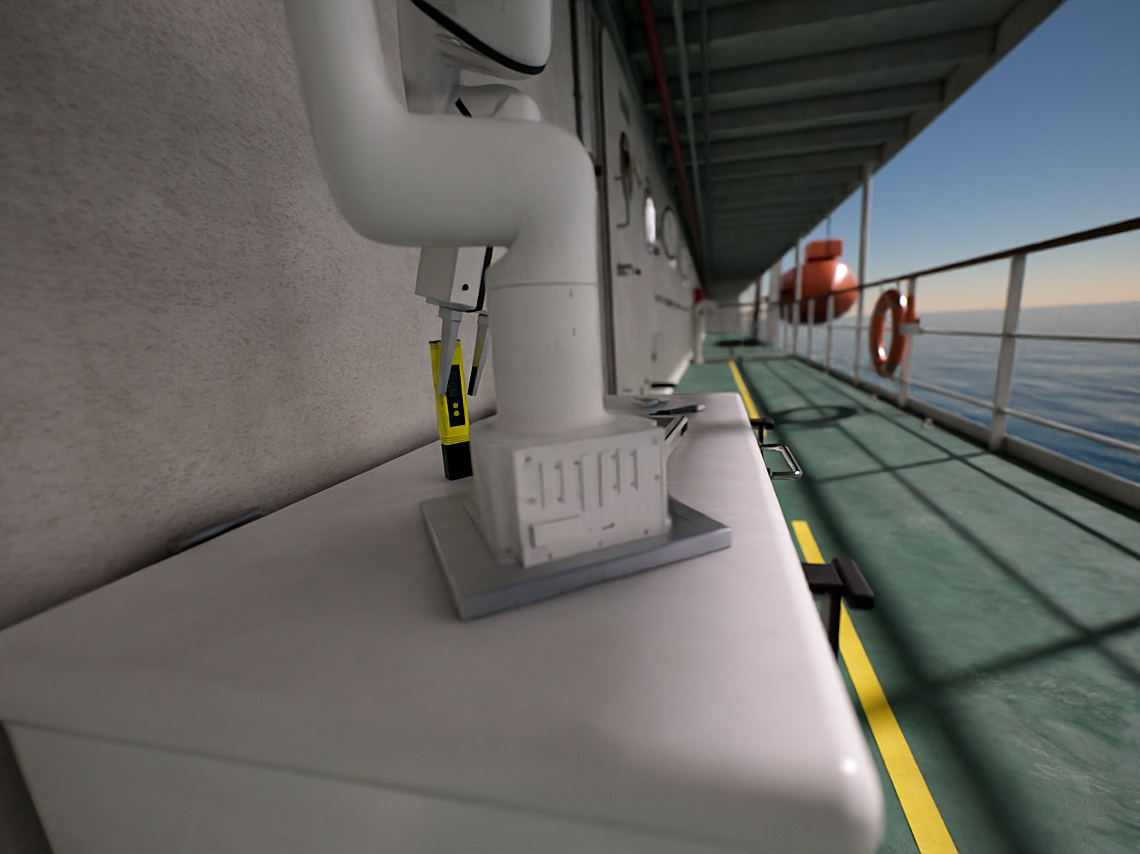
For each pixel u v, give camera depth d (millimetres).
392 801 234
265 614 302
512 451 300
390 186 295
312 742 221
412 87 436
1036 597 1337
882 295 4023
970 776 835
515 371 345
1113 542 1622
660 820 189
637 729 203
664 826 190
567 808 198
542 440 322
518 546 320
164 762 263
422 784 211
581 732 204
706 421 822
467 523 392
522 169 312
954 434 3127
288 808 251
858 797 176
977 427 2977
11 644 284
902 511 1963
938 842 733
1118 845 718
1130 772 830
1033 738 903
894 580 1460
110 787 278
